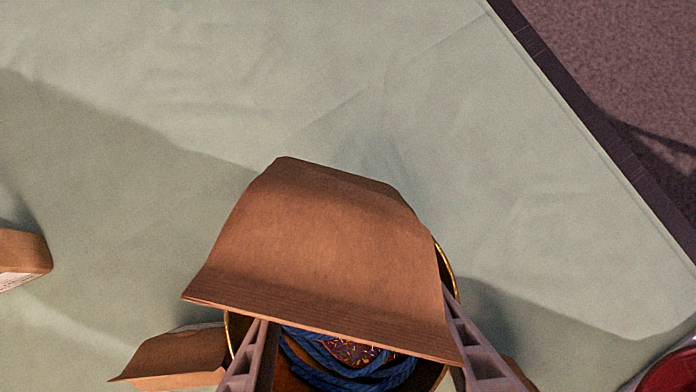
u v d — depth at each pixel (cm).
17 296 51.7
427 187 55.5
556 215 55.4
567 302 53.6
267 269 14.9
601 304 53.7
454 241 54.4
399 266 16.5
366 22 59.0
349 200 19.1
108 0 58.4
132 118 55.8
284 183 19.1
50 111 55.6
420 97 57.5
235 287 13.4
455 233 54.6
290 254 15.6
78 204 53.7
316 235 16.6
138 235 53.3
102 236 53.1
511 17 60.2
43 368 50.4
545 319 53.1
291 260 15.4
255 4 59.0
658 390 50.1
